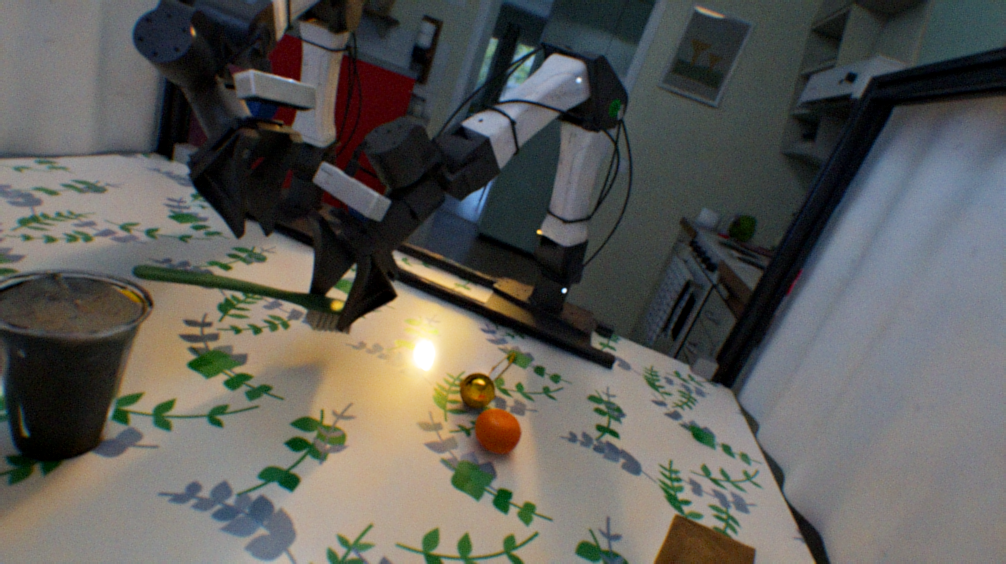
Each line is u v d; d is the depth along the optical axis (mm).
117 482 392
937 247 625
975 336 531
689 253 2520
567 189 832
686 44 2746
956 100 672
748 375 987
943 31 1536
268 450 470
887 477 570
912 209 697
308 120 898
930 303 598
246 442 470
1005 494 436
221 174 580
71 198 790
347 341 685
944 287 589
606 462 634
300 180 968
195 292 668
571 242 870
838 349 741
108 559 340
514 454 587
